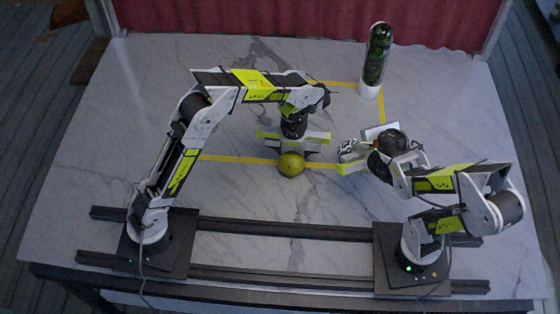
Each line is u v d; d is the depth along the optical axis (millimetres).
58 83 2411
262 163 1141
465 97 1304
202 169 1127
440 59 1407
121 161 1137
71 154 1148
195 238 1011
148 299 1458
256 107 1257
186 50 1405
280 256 990
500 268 971
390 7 1316
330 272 968
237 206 1065
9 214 1885
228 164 1137
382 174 877
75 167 1123
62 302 1653
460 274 964
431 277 909
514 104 2374
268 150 1166
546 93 2446
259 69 1352
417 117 1248
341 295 936
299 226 1002
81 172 1113
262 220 1010
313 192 1092
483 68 1391
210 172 1122
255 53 1397
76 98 2336
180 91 1292
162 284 945
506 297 927
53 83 2411
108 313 1447
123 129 1202
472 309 916
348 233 993
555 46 2750
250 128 1210
